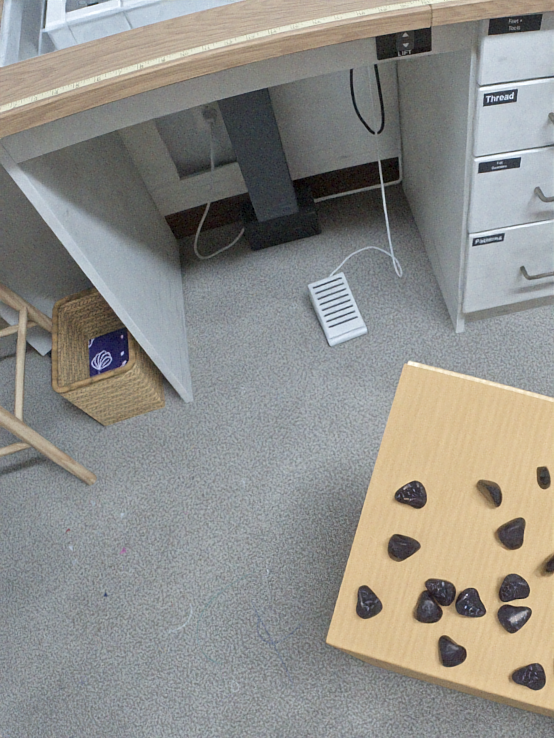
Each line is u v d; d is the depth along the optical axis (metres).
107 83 0.549
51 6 0.611
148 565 1.154
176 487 1.207
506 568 0.589
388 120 1.229
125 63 0.558
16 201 0.983
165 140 1.162
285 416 1.250
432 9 0.569
